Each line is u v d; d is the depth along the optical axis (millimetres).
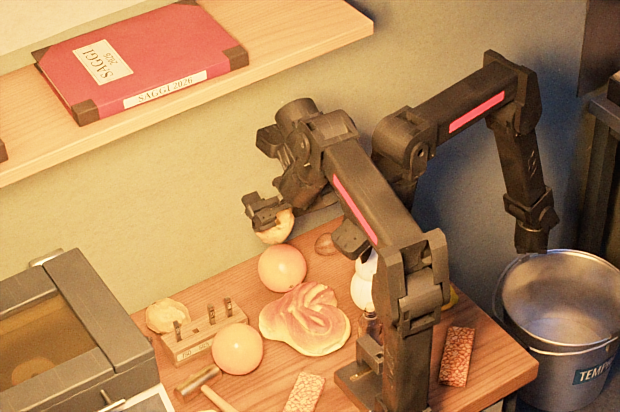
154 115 1538
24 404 1575
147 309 1952
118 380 1631
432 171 2254
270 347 1930
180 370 1910
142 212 1920
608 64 2354
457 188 2326
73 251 1797
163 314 1925
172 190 1927
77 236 1875
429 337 1516
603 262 2272
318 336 1884
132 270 1982
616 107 2331
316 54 1627
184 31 1630
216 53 1581
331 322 1896
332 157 1527
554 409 2282
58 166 1776
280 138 1712
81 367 1617
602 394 2313
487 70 1706
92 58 1599
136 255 1968
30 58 1641
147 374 1656
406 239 1427
